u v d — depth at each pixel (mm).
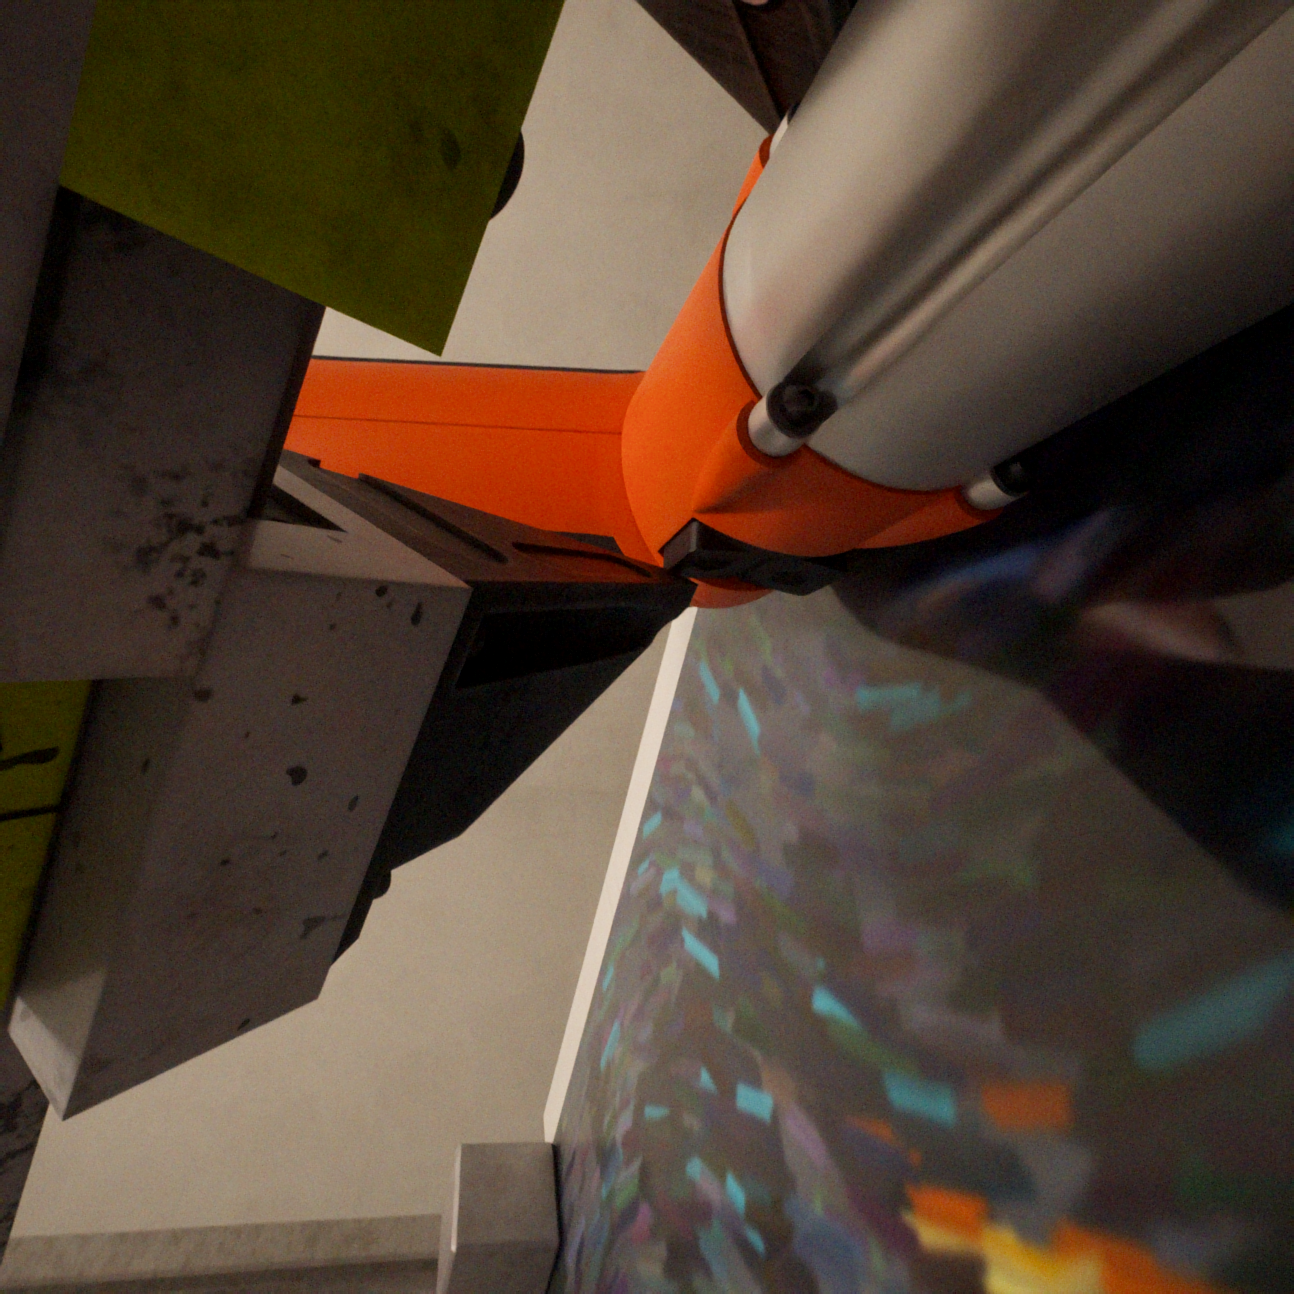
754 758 160
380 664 55
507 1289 248
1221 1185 60
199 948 54
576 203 922
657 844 216
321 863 60
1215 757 66
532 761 92
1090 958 74
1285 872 59
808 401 74
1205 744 67
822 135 60
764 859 148
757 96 88
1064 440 89
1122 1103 69
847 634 131
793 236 66
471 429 123
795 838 137
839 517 91
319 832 58
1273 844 60
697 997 169
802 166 63
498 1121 668
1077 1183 72
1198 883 65
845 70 57
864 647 125
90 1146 572
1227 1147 60
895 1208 96
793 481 86
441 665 61
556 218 924
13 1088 59
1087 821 77
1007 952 85
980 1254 82
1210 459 70
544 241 931
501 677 75
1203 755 67
